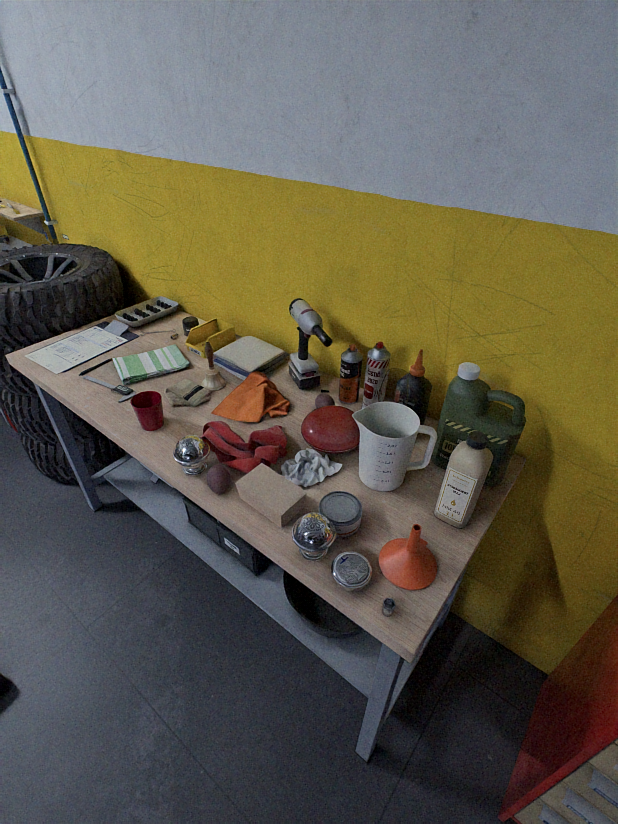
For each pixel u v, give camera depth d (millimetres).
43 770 1351
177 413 1346
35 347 1658
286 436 1265
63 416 1811
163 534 2042
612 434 1038
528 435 1176
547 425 1129
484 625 1671
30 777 1338
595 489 1130
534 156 876
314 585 913
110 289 1922
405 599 876
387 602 853
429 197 1042
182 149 1472
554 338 1017
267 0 1059
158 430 1281
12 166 2298
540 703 1430
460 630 1702
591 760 887
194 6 1190
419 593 886
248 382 1464
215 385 1442
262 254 1472
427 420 1329
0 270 1904
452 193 1005
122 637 1670
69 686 1536
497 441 1028
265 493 1019
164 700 1504
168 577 1869
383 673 997
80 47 1546
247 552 1621
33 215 2282
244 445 1163
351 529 978
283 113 1176
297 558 947
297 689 1534
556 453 1150
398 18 909
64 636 1671
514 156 897
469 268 1062
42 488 2261
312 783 1332
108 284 1910
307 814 1276
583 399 1041
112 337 1719
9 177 2381
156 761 1371
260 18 1091
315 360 1557
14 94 1957
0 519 2103
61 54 1628
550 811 1066
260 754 1387
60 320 1766
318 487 1110
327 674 1573
